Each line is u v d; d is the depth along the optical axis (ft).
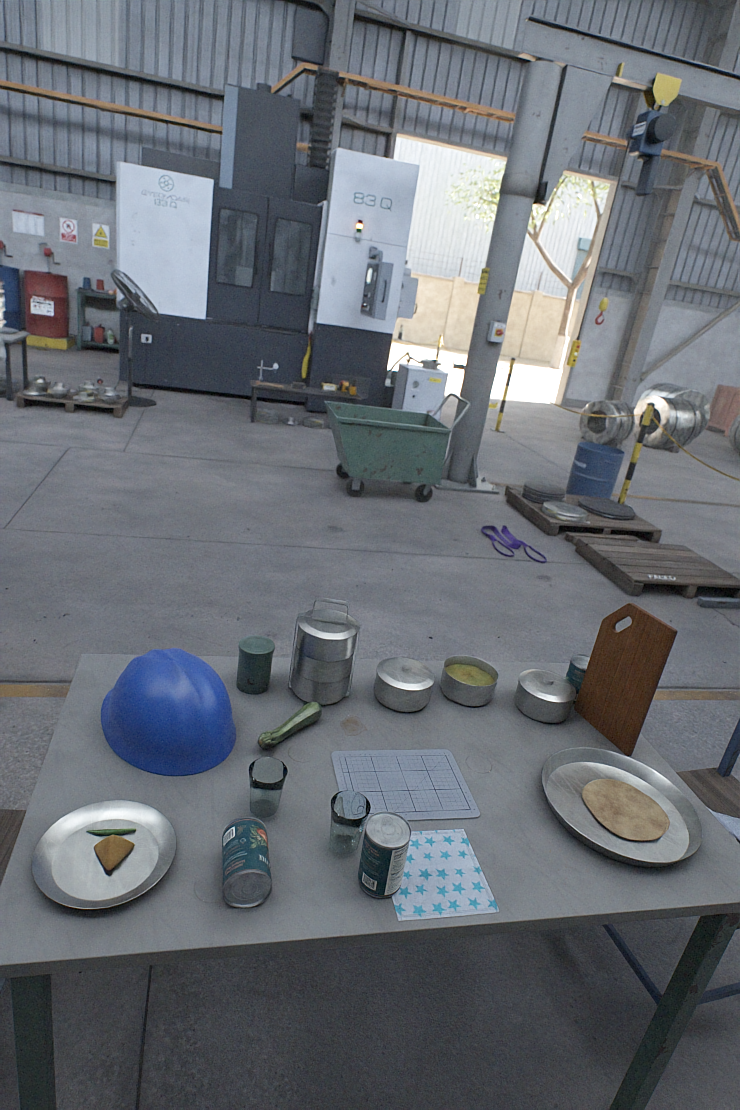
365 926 2.985
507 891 3.282
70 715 4.007
